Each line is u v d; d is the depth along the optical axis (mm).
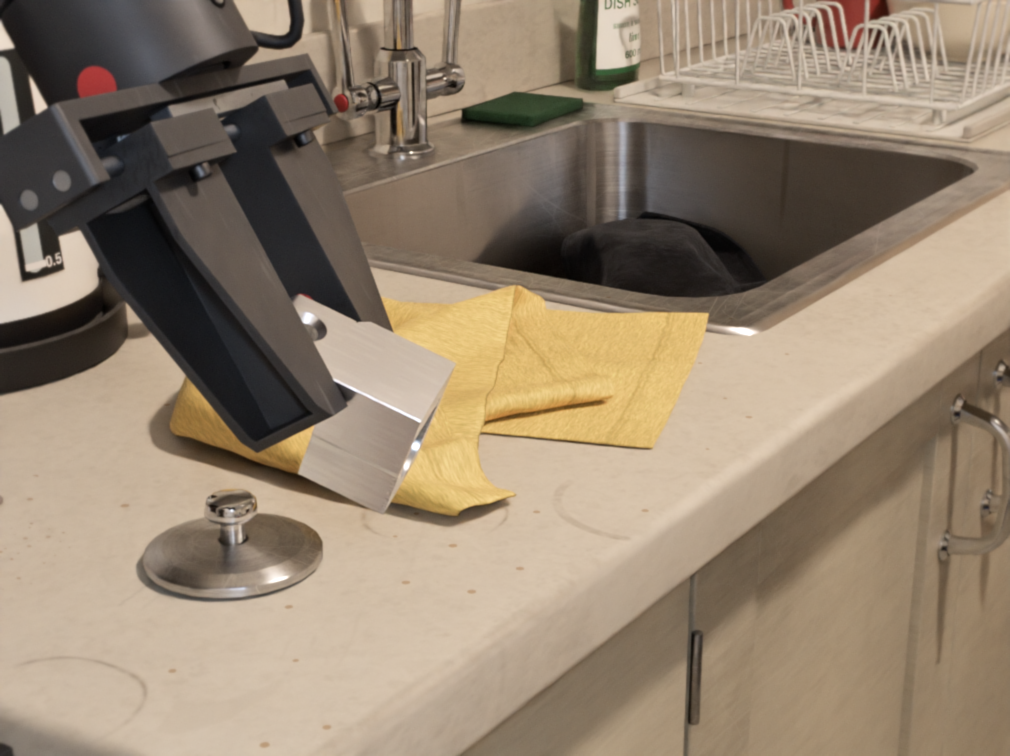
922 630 1111
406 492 674
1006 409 1177
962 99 1407
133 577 626
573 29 1650
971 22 1568
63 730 525
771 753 944
